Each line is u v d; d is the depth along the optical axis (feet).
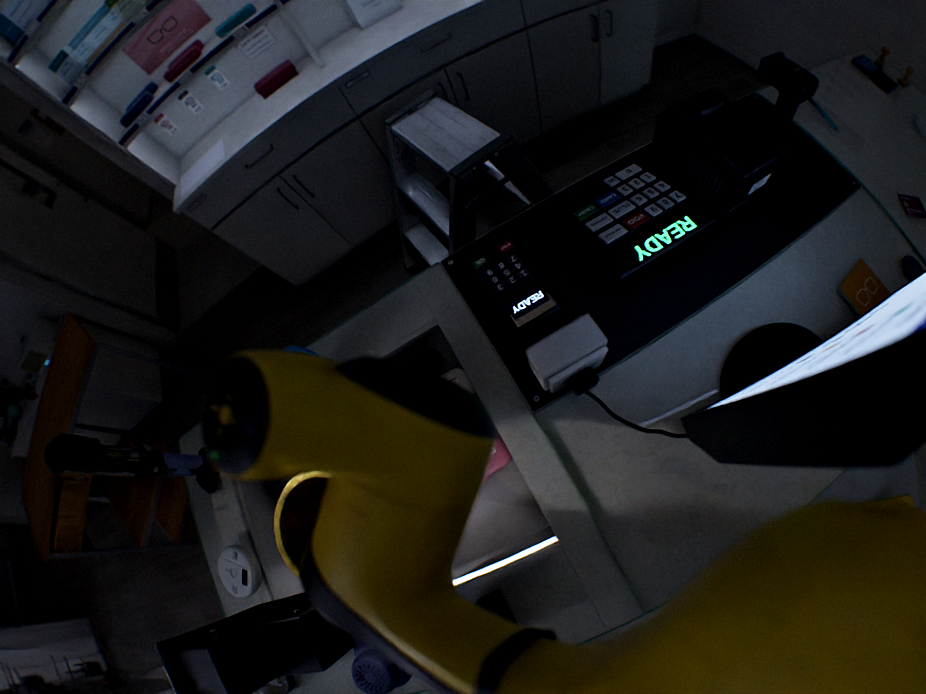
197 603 5.343
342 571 0.574
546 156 5.632
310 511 1.541
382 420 0.590
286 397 0.555
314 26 3.588
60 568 7.611
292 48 3.733
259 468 0.537
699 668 0.221
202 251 8.246
